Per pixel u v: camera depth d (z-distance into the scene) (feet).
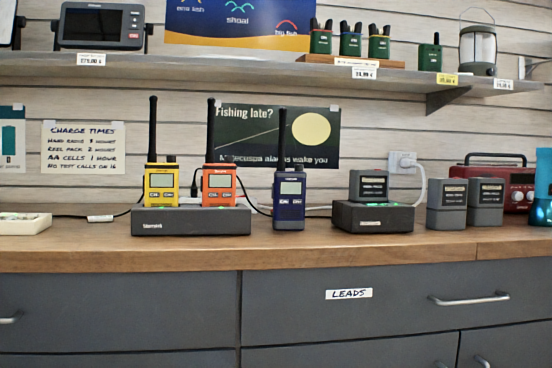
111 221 3.132
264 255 2.444
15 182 3.933
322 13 4.380
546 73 4.952
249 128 4.319
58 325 2.321
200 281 2.458
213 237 2.699
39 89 3.917
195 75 3.862
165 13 4.087
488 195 3.245
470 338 2.836
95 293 2.349
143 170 4.156
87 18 3.514
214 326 2.491
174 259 2.349
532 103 4.937
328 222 3.356
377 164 4.608
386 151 4.617
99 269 2.276
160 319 2.429
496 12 4.767
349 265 2.546
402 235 2.885
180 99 4.175
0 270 2.175
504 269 2.846
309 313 2.597
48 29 3.890
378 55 3.881
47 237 2.526
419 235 2.892
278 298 2.553
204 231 2.717
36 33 3.871
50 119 3.981
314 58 3.670
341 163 4.530
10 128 3.887
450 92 4.242
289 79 3.997
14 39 3.409
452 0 4.650
